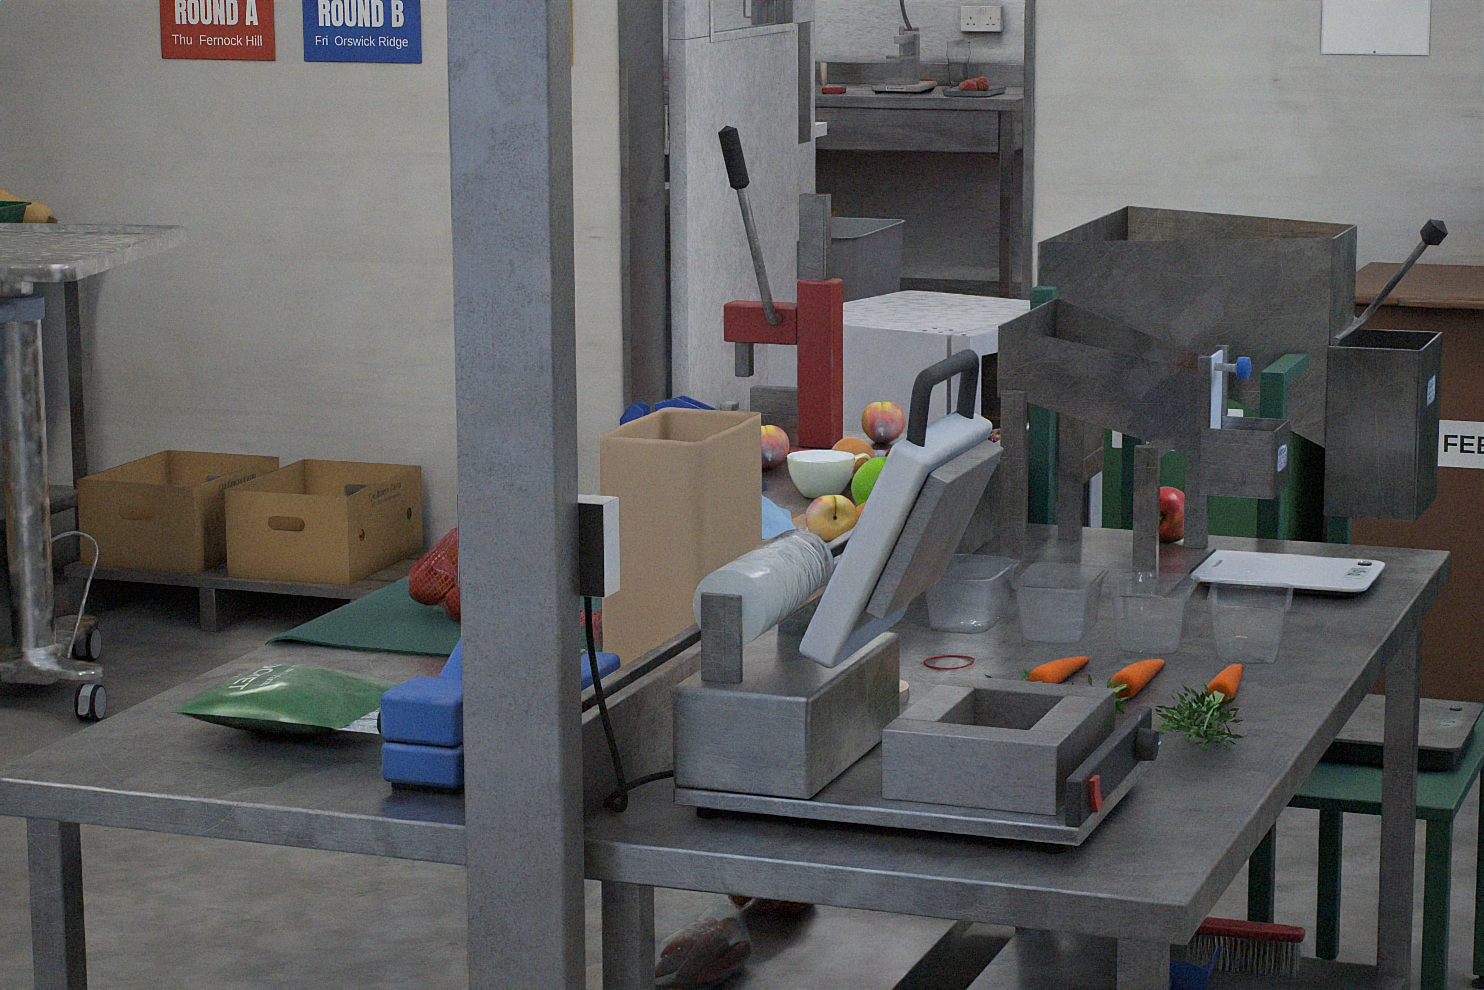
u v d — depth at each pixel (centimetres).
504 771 296.7
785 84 802.6
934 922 455.4
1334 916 500.8
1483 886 491.8
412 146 743.0
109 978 503.0
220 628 731.7
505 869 298.5
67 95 772.2
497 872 298.9
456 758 315.1
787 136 806.3
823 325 492.4
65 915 328.5
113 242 672.7
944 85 1169.7
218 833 316.4
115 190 772.3
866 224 994.6
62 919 328.3
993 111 1107.7
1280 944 434.6
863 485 448.1
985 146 1111.0
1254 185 676.8
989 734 300.8
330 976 503.1
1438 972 440.9
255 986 498.9
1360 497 452.3
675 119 742.2
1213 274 447.5
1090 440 496.3
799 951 443.6
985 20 1160.3
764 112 789.6
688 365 752.2
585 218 731.2
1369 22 662.2
